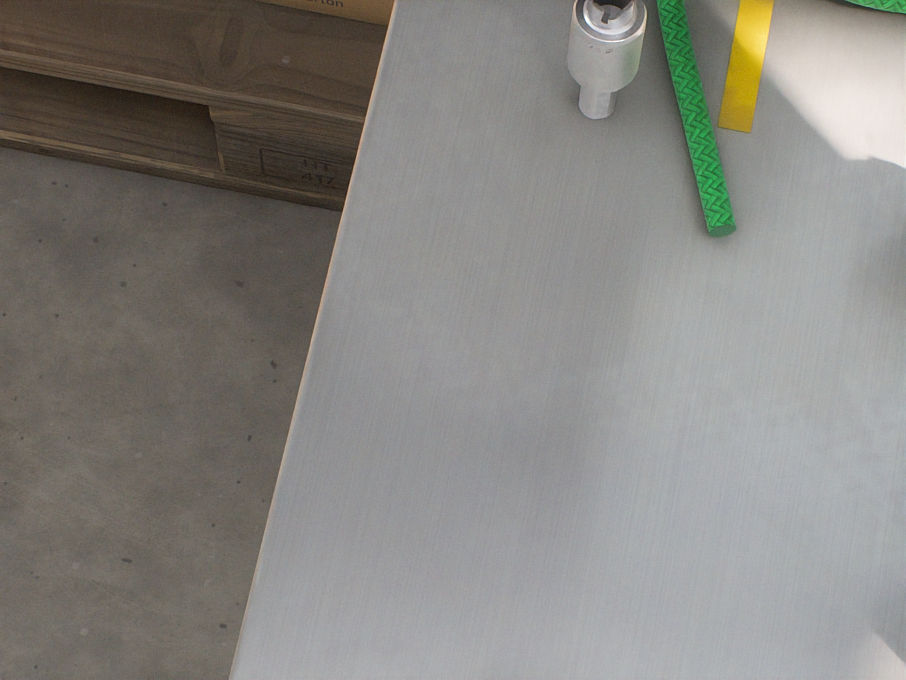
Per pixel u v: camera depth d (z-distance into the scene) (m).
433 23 0.959
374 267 0.920
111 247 1.802
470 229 0.926
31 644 1.690
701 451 0.895
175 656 1.689
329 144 1.727
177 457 1.743
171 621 1.698
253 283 1.793
